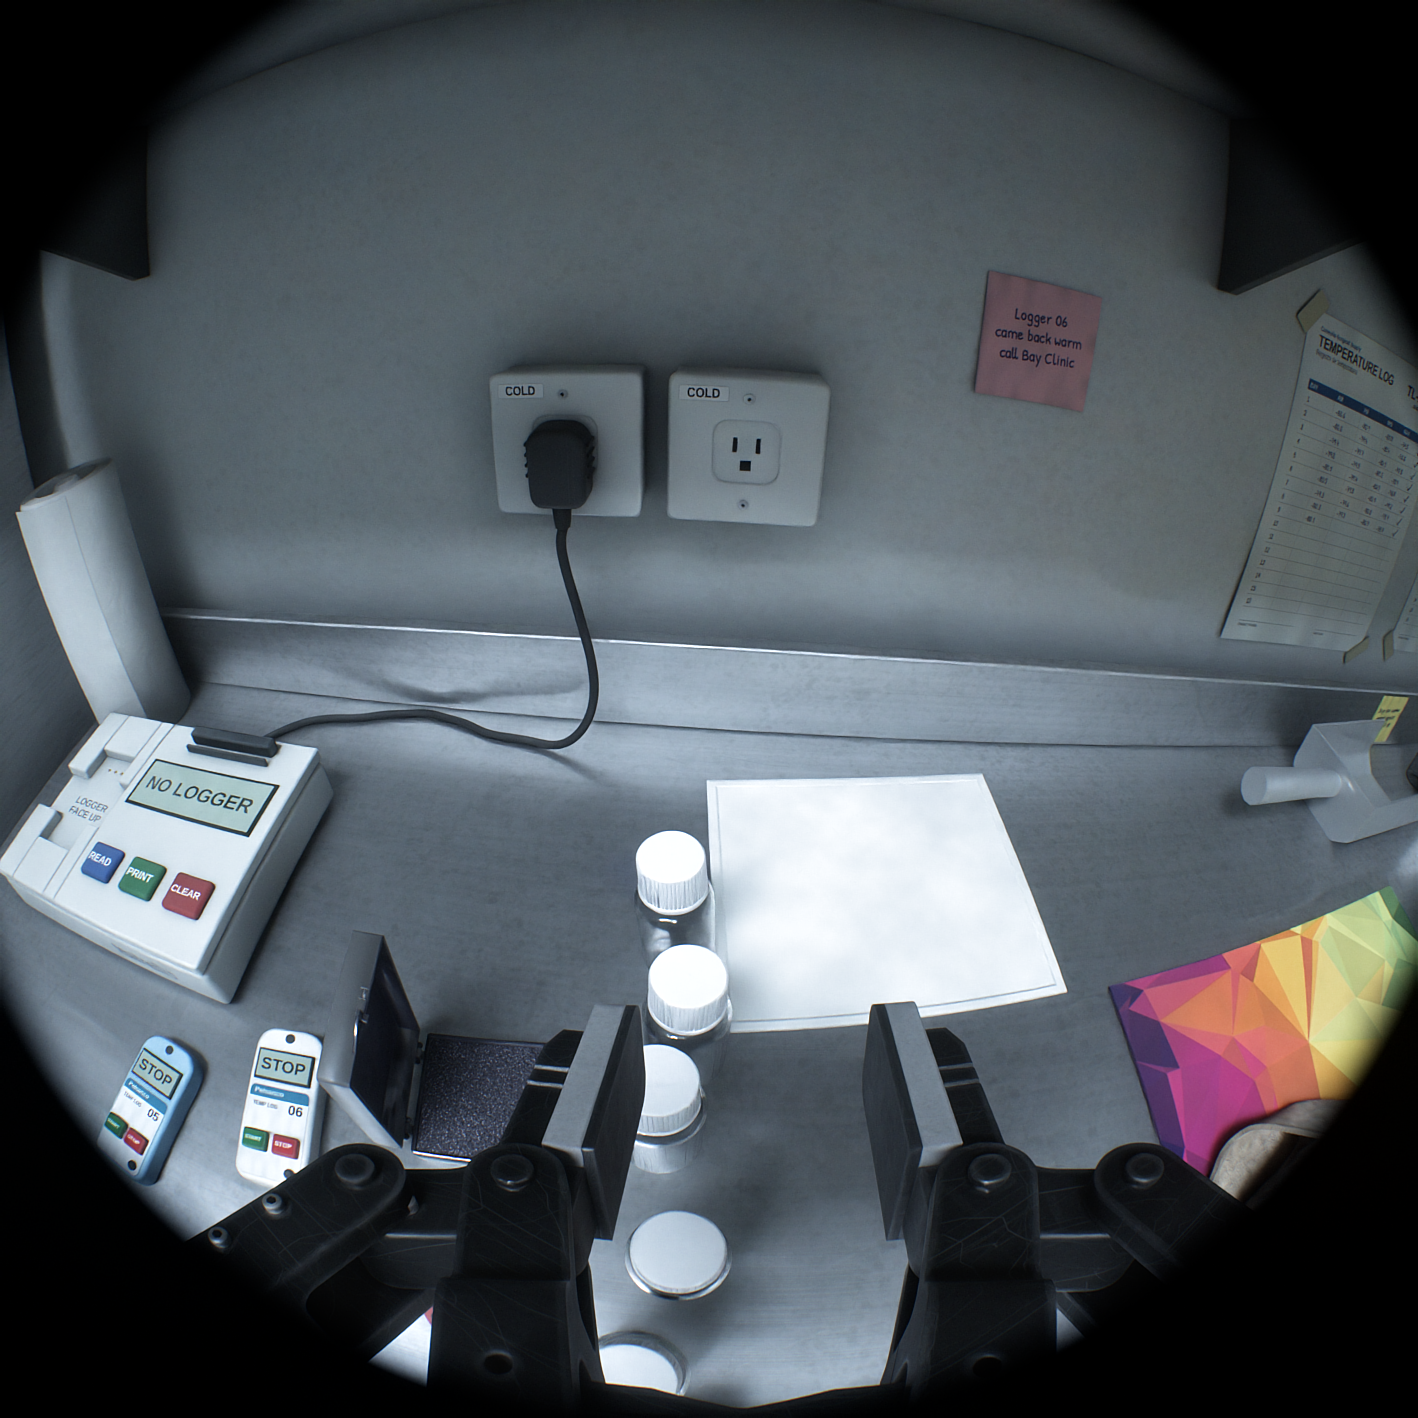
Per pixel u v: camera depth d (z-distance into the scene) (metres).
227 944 0.276
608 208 0.326
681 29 0.259
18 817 0.361
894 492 0.415
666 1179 0.236
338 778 0.426
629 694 0.473
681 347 0.372
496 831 0.402
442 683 0.479
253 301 0.350
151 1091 0.207
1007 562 0.435
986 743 0.481
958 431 0.388
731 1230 0.216
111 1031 0.235
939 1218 0.052
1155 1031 0.276
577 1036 0.098
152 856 0.295
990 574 0.441
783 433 0.363
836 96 0.279
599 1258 0.202
